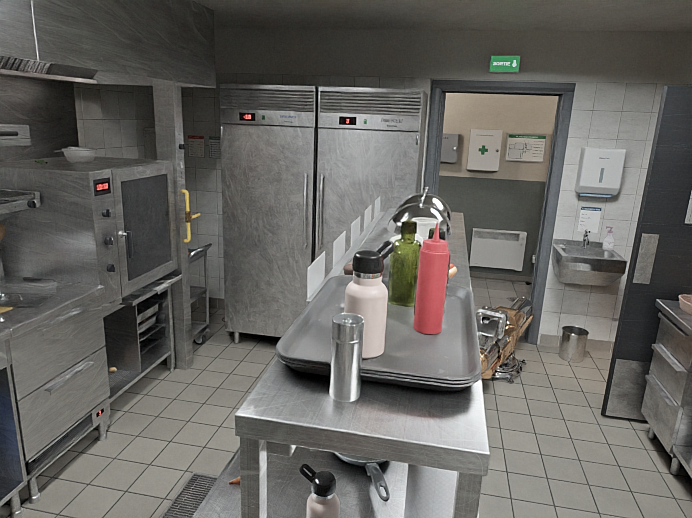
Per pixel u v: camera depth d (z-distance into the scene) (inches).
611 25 137.37
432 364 32.72
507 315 140.17
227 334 169.94
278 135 140.76
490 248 235.14
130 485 99.79
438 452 25.55
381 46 158.11
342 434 26.39
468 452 25.22
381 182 138.40
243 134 142.66
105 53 84.64
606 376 151.50
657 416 113.91
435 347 35.21
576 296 165.41
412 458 25.93
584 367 156.78
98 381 107.98
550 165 160.08
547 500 100.23
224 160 145.67
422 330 37.28
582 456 114.11
